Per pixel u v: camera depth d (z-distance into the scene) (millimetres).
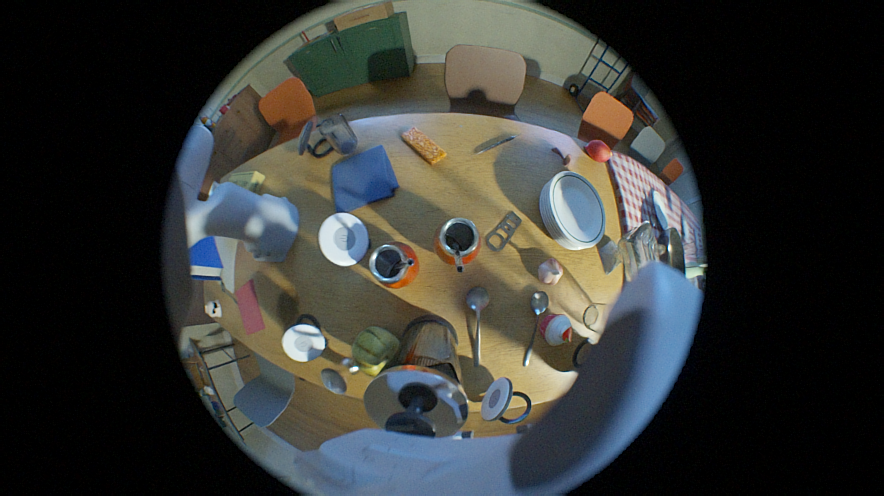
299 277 371
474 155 376
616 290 323
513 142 375
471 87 602
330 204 383
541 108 1167
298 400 1020
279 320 364
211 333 824
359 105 1262
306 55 664
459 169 374
